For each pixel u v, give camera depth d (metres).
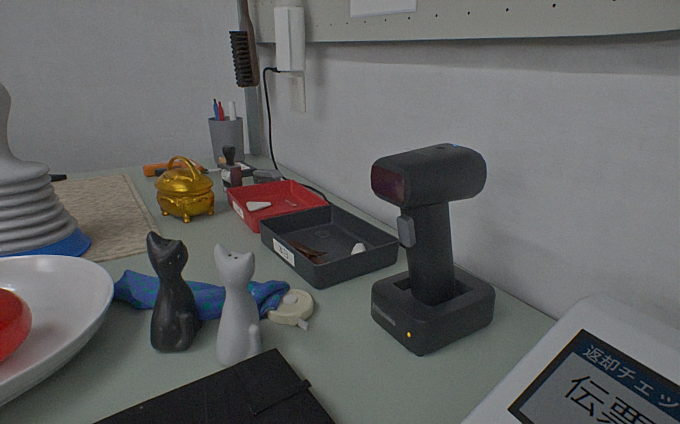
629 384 0.251
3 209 0.538
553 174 0.452
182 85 1.533
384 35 0.601
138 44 1.428
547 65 0.437
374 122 0.716
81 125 1.411
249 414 0.310
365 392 0.367
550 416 0.258
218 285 0.530
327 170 0.895
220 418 0.307
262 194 0.828
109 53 1.394
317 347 0.421
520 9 0.415
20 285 0.500
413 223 0.395
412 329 0.401
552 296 0.480
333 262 0.513
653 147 0.369
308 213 0.680
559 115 0.435
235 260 0.371
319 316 0.469
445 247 0.412
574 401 0.257
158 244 0.393
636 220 0.390
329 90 0.827
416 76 0.607
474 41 0.510
